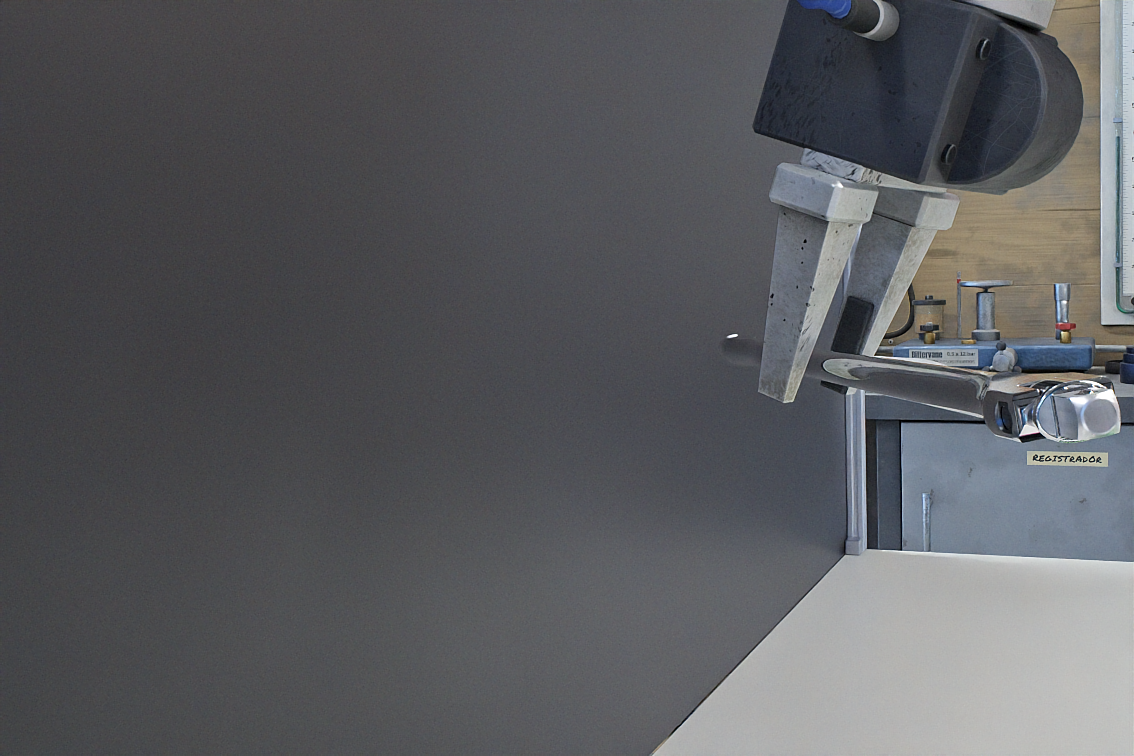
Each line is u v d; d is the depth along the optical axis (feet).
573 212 2.902
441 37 2.359
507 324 2.603
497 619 2.564
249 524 1.855
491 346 2.540
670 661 3.496
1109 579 4.964
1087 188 8.882
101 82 1.592
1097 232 8.882
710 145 3.812
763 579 4.344
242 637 1.841
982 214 9.130
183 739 1.729
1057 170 8.939
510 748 2.617
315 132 2.002
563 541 2.854
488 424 2.528
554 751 2.812
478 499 2.491
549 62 2.785
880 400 7.602
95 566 1.584
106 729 1.601
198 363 1.755
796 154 4.746
